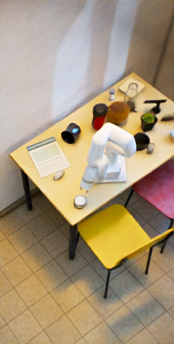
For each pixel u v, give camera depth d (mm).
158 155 2400
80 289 2829
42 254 2992
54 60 2225
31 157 2505
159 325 2656
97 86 2665
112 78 2705
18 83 2179
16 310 2810
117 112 2448
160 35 2689
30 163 2488
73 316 2744
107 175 2318
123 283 2814
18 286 2893
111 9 2221
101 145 1922
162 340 2611
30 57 2096
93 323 2707
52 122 2649
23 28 1935
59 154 2489
